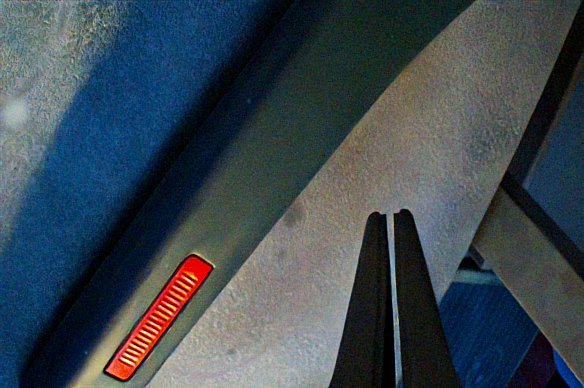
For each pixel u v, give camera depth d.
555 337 0.266
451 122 0.257
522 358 0.765
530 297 0.281
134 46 0.179
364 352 0.084
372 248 0.096
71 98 0.177
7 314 0.200
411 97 0.239
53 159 0.183
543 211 0.307
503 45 0.250
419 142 0.253
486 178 0.286
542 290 0.276
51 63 0.168
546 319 0.272
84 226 0.199
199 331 0.246
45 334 0.211
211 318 0.246
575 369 0.255
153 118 0.193
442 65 0.239
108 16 0.170
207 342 0.251
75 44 0.169
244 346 0.263
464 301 0.620
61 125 0.179
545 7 0.251
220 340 0.254
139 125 0.192
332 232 0.254
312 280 0.262
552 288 0.271
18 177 0.179
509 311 0.679
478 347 0.684
